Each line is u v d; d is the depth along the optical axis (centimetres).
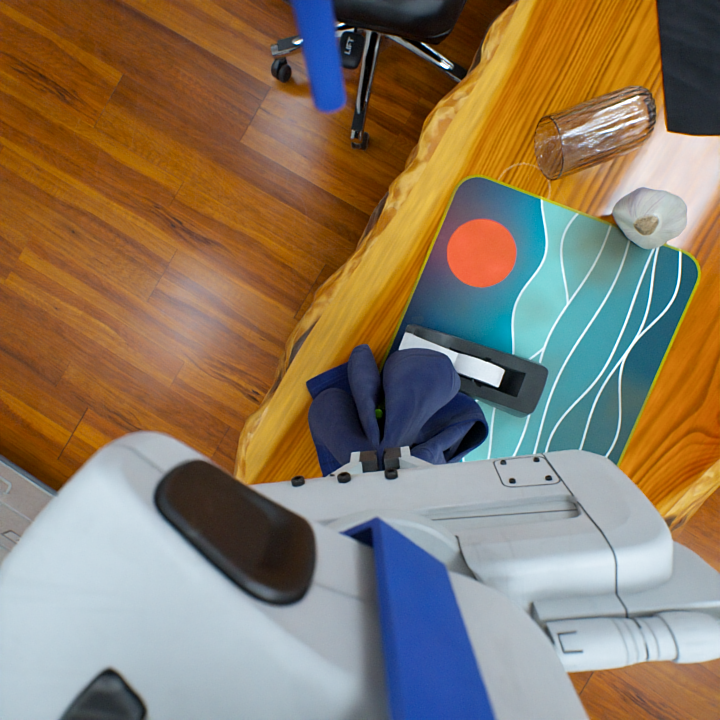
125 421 132.1
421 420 33.3
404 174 50.5
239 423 129.6
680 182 47.9
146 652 6.3
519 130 49.1
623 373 47.8
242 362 129.6
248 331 129.5
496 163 49.3
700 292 47.6
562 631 11.3
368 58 113.5
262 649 5.9
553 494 15.7
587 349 48.1
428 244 49.8
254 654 5.9
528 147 49.0
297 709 5.8
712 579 12.6
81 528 6.6
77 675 6.6
